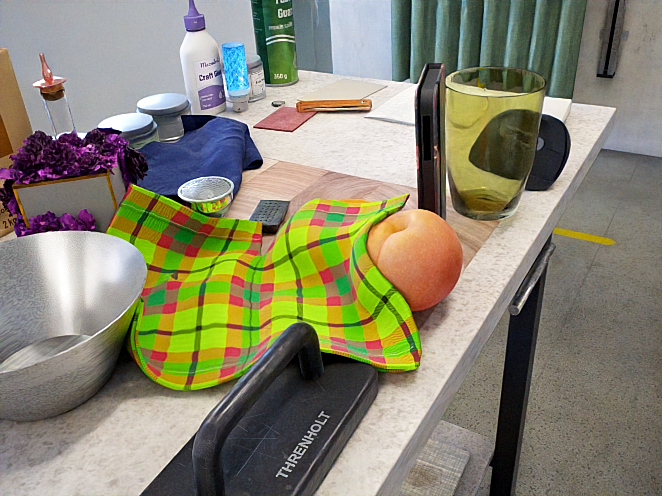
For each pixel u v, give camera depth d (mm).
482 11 2745
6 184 526
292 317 485
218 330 482
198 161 756
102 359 411
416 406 418
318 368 413
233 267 543
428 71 536
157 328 493
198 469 323
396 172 727
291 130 850
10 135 629
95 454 398
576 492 1373
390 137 818
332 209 571
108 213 539
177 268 562
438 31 2798
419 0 2775
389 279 463
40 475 386
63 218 532
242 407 336
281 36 986
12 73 616
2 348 475
